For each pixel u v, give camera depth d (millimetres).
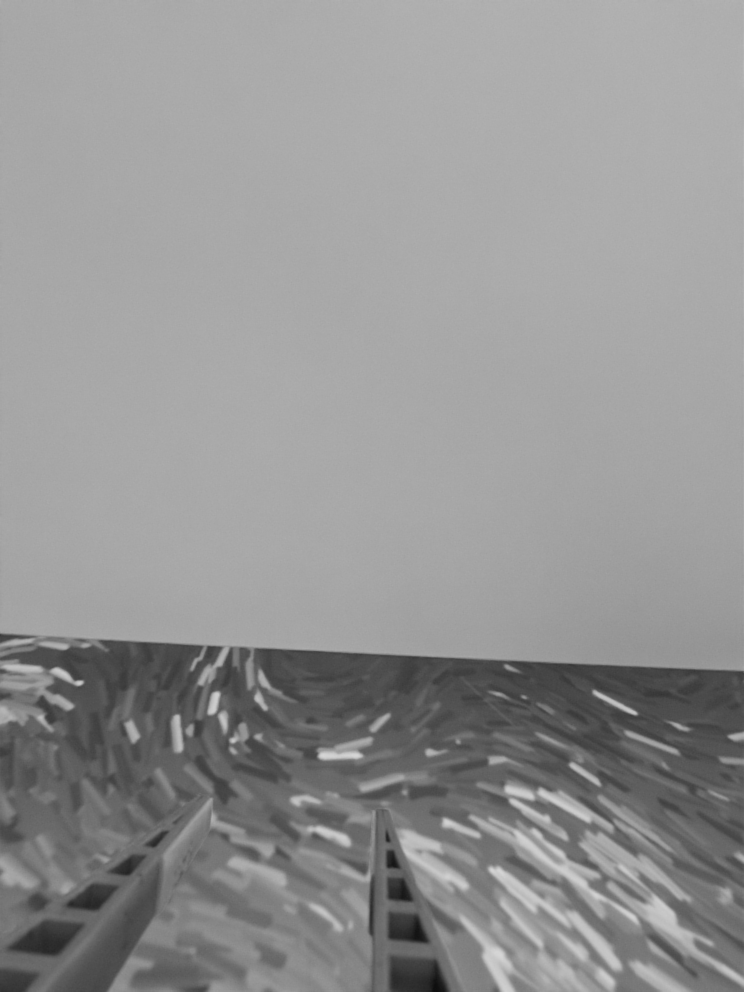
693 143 367
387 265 400
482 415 464
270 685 539
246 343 426
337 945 325
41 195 370
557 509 515
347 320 420
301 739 477
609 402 461
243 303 411
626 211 387
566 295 415
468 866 380
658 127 361
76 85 339
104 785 413
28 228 380
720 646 618
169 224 382
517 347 435
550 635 600
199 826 123
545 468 492
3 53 330
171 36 329
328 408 456
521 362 441
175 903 338
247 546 525
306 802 417
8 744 439
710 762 496
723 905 369
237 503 500
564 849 400
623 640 608
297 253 394
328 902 348
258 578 545
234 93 345
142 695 508
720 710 568
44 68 334
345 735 486
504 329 427
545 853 395
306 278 403
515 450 482
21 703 483
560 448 482
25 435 459
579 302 418
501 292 413
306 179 371
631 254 402
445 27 331
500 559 543
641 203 385
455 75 344
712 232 396
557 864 388
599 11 329
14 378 434
